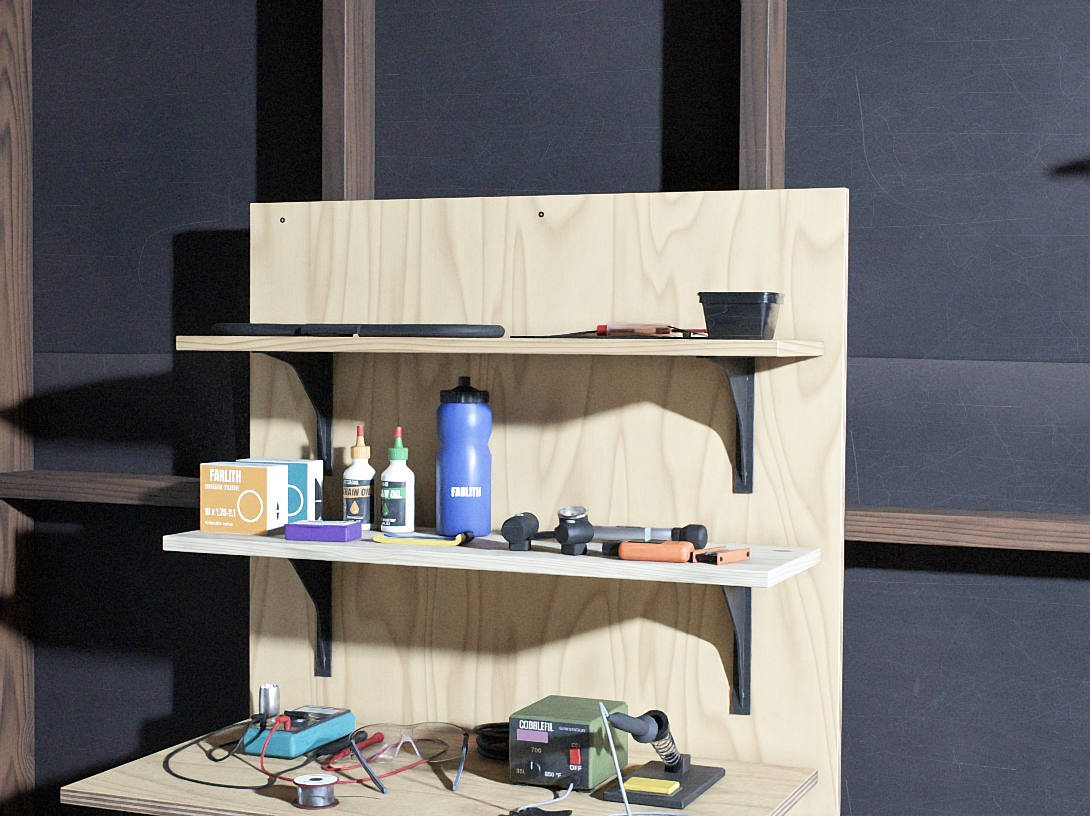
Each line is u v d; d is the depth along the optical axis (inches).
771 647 87.45
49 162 108.35
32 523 109.51
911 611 88.99
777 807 79.55
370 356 95.49
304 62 101.31
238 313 103.53
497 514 92.91
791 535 86.88
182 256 104.89
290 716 90.53
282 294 97.46
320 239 96.44
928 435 88.38
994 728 87.60
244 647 104.11
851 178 89.45
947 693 88.43
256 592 98.72
